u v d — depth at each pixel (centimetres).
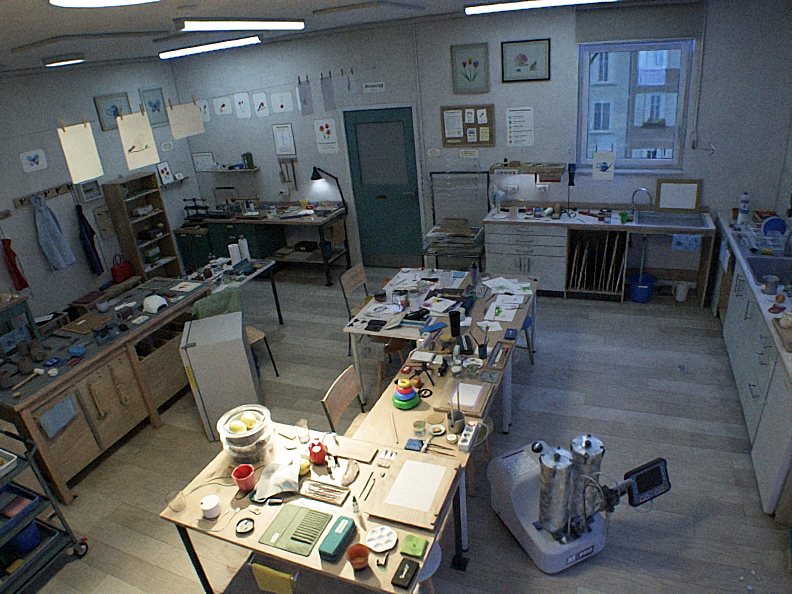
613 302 563.2
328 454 275.7
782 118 473.5
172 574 298.6
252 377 400.7
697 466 337.5
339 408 324.4
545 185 588.1
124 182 618.8
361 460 268.0
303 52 626.2
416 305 414.5
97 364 375.0
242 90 679.6
